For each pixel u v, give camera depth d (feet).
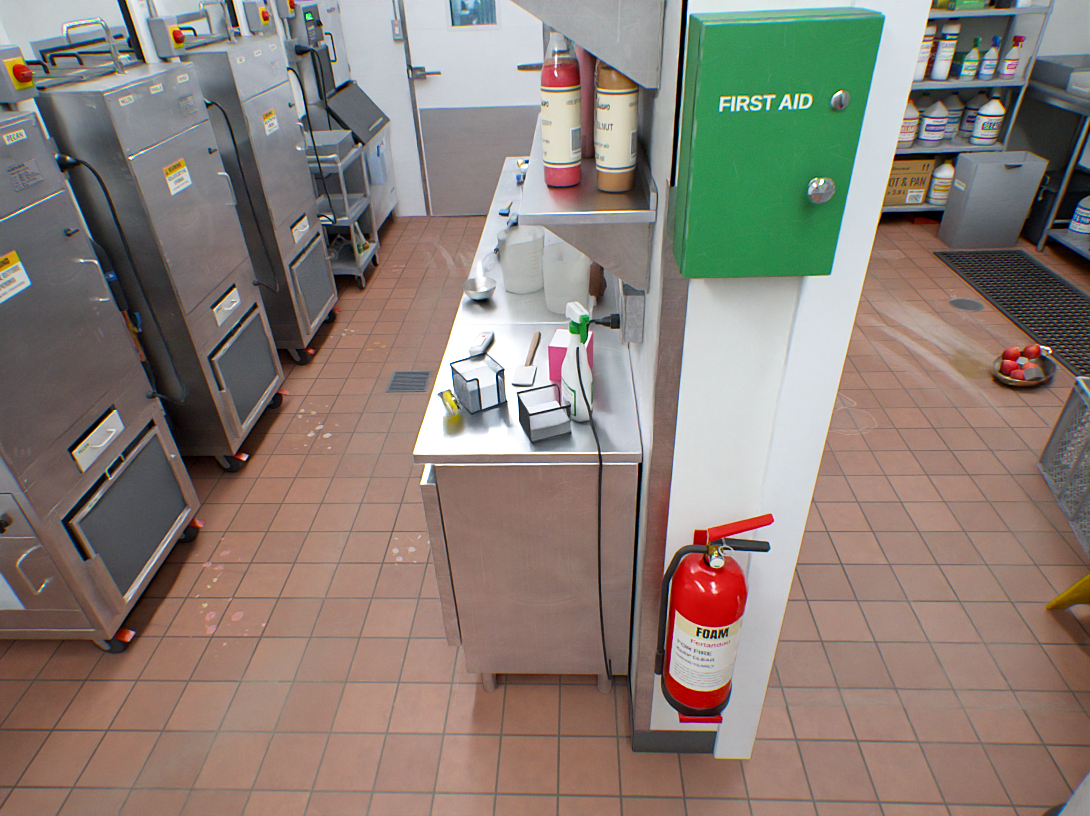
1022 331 12.128
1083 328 12.060
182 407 8.858
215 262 8.831
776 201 3.025
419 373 11.689
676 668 4.700
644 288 4.428
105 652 7.212
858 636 7.030
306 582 7.904
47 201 6.057
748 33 2.671
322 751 6.228
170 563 8.235
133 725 6.514
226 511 8.968
